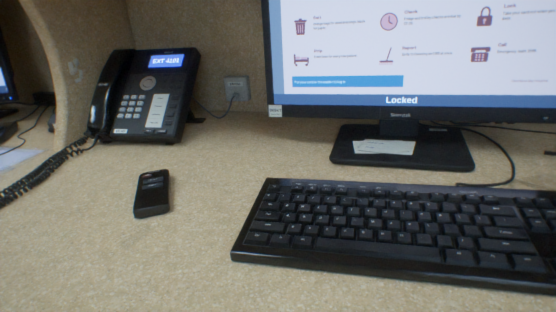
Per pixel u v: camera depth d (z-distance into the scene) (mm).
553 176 484
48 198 533
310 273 347
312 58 568
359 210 400
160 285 347
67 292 348
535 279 302
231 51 837
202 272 360
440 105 534
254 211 424
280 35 571
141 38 893
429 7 496
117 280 358
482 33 487
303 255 351
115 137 709
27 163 670
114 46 834
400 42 522
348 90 568
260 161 600
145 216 461
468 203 401
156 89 720
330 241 359
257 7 777
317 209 409
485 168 519
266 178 490
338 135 653
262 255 357
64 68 710
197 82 899
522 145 583
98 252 403
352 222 383
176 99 696
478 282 310
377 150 573
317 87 581
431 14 498
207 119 846
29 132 855
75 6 726
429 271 320
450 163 516
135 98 721
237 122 807
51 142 773
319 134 698
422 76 528
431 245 344
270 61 591
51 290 352
